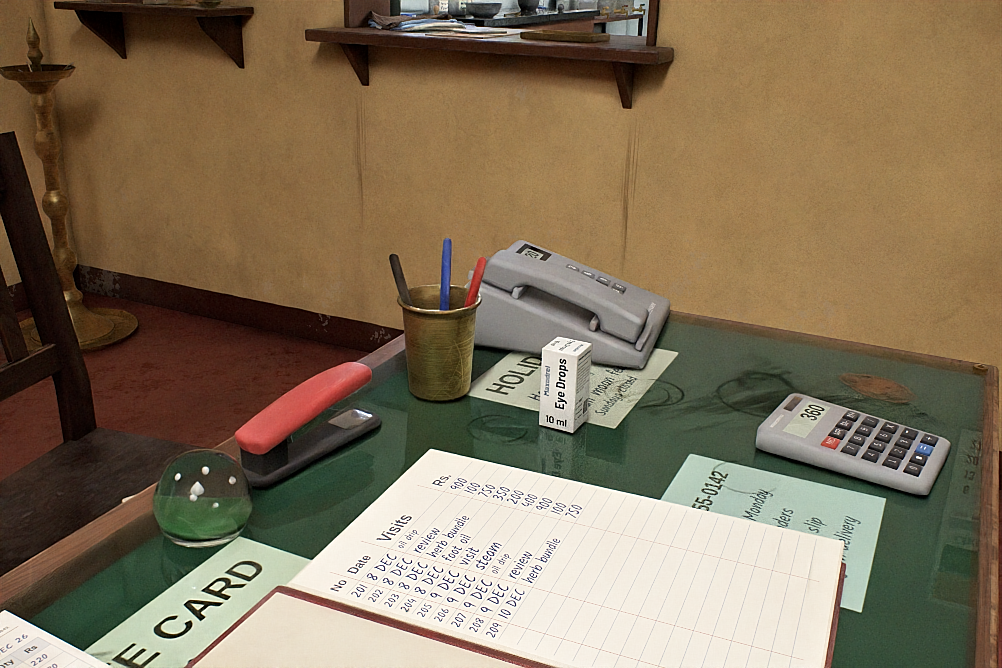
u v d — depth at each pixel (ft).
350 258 9.704
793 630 1.903
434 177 8.989
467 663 1.783
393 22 8.760
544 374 2.821
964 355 7.428
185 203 10.442
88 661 1.817
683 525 2.253
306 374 9.423
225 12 8.931
